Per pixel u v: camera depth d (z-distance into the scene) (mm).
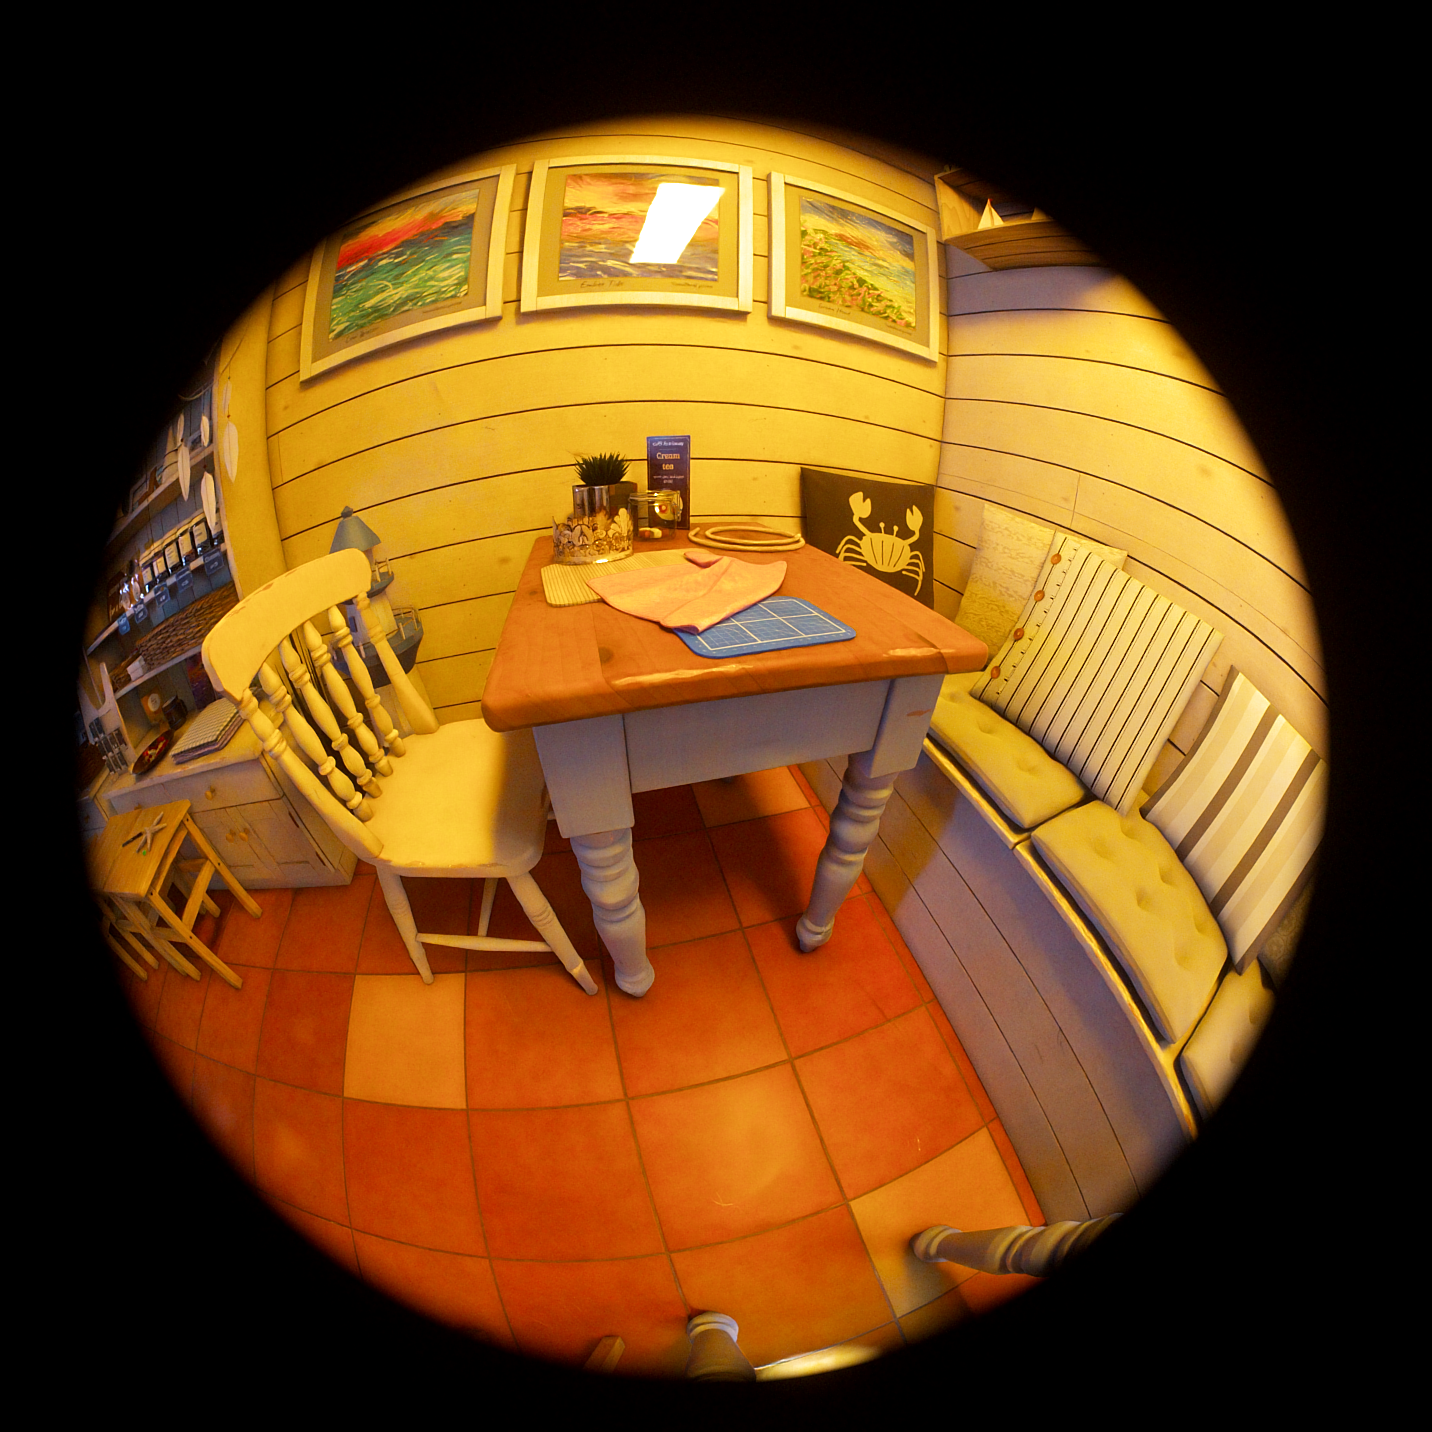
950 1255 252
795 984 867
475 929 940
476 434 771
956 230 411
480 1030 739
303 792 451
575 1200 479
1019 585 783
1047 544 708
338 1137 440
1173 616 441
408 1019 723
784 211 504
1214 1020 206
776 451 976
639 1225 450
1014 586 796
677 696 370
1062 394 561
